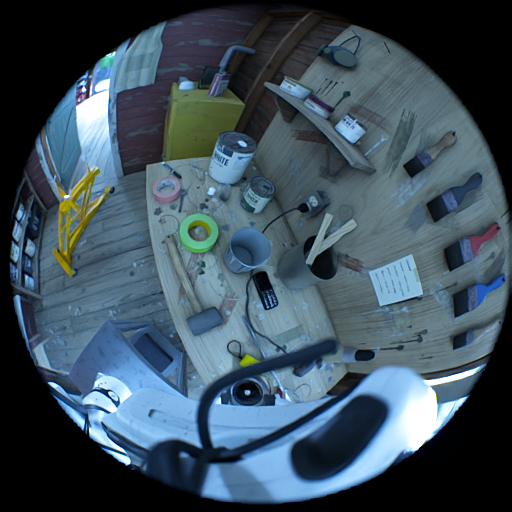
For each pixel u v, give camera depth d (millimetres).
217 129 877
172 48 298
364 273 493
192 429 54
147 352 785
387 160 320
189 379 1004
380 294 447
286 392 473
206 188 653
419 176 254
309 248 653
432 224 259
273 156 710
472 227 136
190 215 544
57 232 737
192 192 619
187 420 63
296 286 608
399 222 351
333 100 359
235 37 383
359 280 515
